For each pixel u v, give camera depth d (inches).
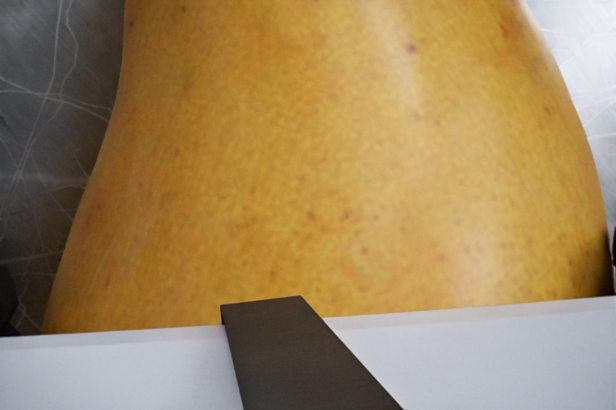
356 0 4.49
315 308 4.23
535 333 2.87
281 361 2.24
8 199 6.08
